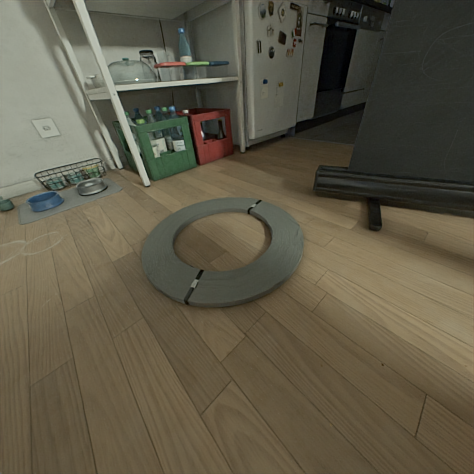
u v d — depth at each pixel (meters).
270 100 1.345
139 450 0.285
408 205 0.734
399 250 0.557
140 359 0.382
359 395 0.315
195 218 0.761
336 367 0.347
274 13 1.104
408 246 0.567
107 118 1.262
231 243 0.639
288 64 1.324
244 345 0.388
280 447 0.277
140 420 0.311
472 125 0.543
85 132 1.217
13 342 0.430
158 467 0.271
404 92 0.567
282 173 1.079
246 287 0.475
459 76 0.507
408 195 0.669
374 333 0.387
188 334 0.414
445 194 0.622
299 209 0.771
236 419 0.303
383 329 0.392
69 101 1.117
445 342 0.365
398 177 0.664
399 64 0.541
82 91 1.136
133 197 0.981
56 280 0.568
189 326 0.428
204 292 0.473
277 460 0.268
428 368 0.336
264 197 0.873
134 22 1.166
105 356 0.392
